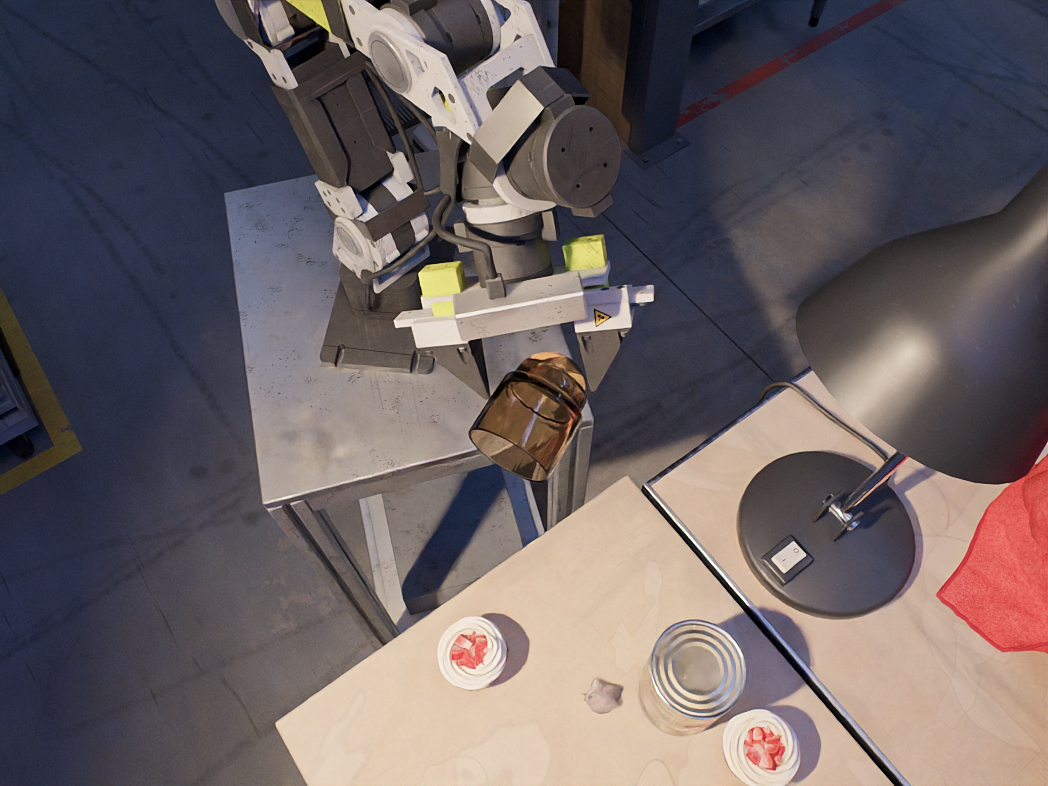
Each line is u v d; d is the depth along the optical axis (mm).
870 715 773
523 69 529
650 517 873
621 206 2307
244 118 2492
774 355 2056
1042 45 2642
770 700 780
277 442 879
